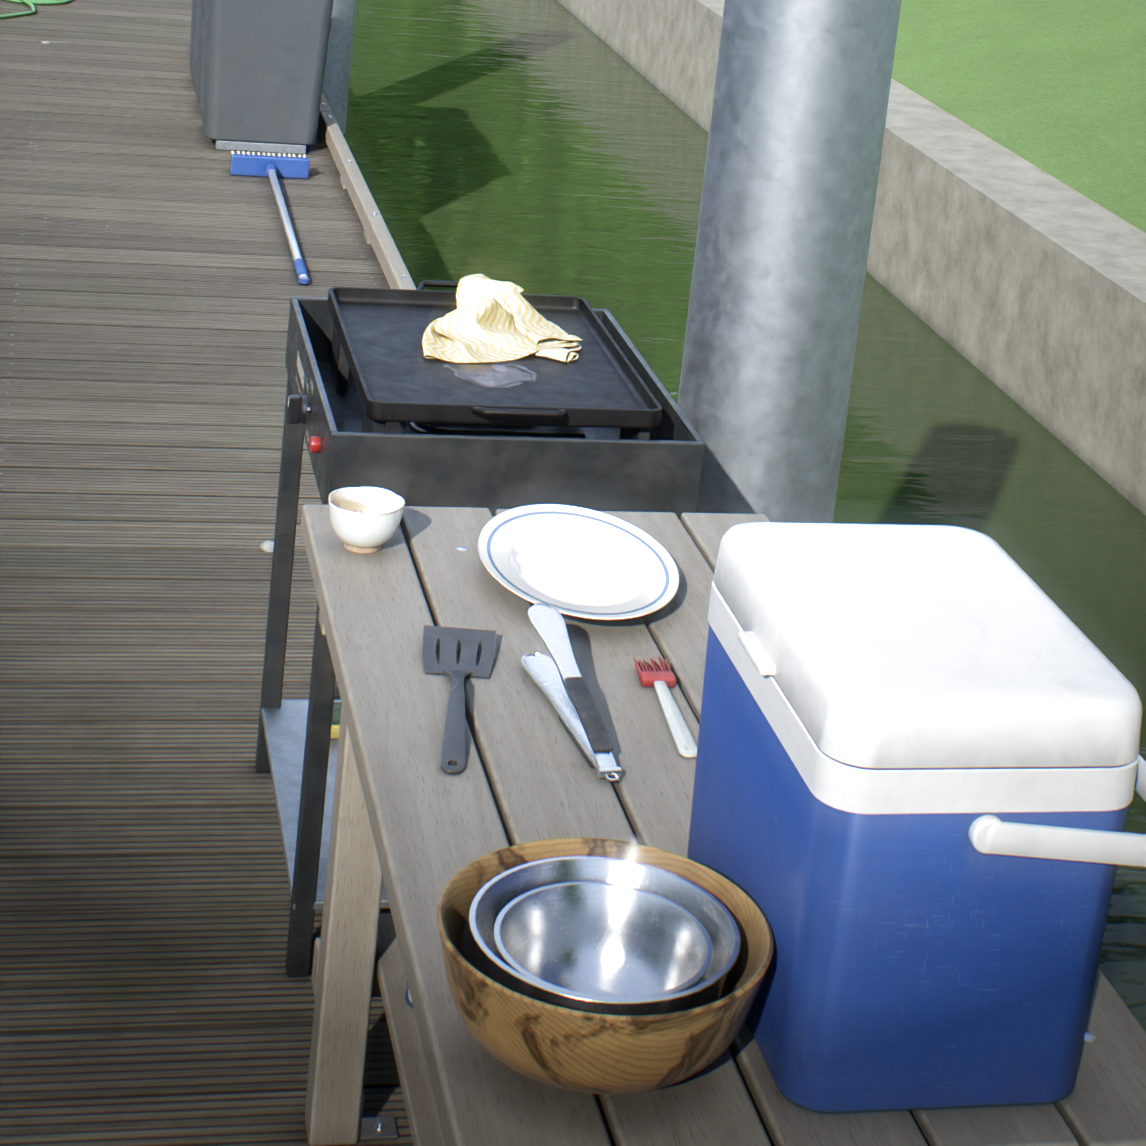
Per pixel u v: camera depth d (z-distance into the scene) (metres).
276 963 3.246
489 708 2.421
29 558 4.495
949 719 1.749
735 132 3.668
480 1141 1.728
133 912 3.332
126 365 5.671
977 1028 1.815
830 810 1.756
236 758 3.807
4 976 3.147
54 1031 3.046
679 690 2.512
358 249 6.930
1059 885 1.801
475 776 2.275
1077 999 1.831
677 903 1.912
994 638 1.876
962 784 1.760
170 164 7.710
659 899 1.901
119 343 5.835
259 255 6.751
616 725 2.414
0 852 3.451
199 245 6.787
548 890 1.898
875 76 3.658
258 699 4.020
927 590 1.959
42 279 6.292
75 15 10.173
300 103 8.021
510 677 2.498
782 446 3.725
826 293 3.697
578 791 2.268
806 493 3.765
